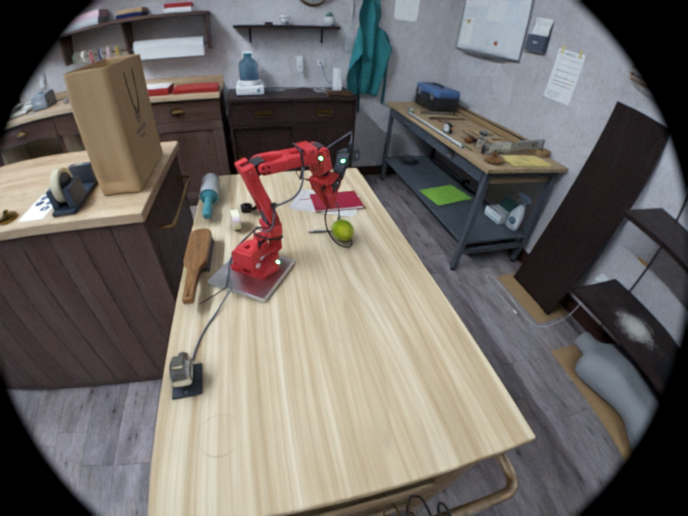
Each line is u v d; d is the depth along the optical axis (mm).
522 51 1859
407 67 2611
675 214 1129
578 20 1395
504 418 471
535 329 1690
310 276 715
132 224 836
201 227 849
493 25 2045
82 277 900
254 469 403
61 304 943
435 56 2594
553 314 1779
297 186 1069
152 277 966
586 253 1536
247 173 564
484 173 1631
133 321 1066
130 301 1006
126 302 1004
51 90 1890
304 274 719
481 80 2308
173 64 2193
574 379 1432
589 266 1645
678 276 1138
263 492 381
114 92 723
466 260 2157
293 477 398
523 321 1735
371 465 415
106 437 1125
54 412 1163
